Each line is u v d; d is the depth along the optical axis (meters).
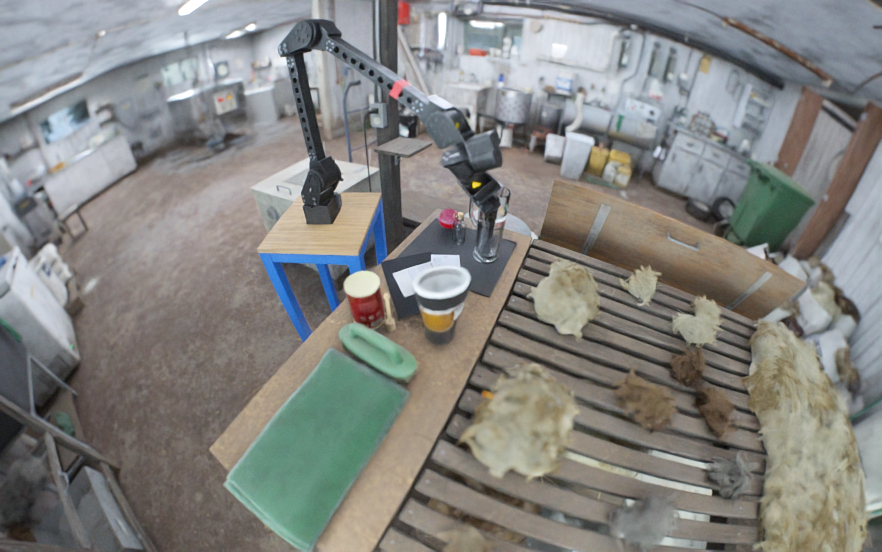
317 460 0.397
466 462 0.432
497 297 0.719
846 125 1.141
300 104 0.628
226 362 1.347
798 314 1.113
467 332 0.637
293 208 0.930
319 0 2.729
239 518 0.795
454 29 3.754
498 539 0.337
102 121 2.908
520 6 3.157
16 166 1.467
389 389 0.496
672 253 1.012
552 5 2.780
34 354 0.686
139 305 1.544
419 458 0.434
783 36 0.859
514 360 0.587
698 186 3.083
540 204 2.803
